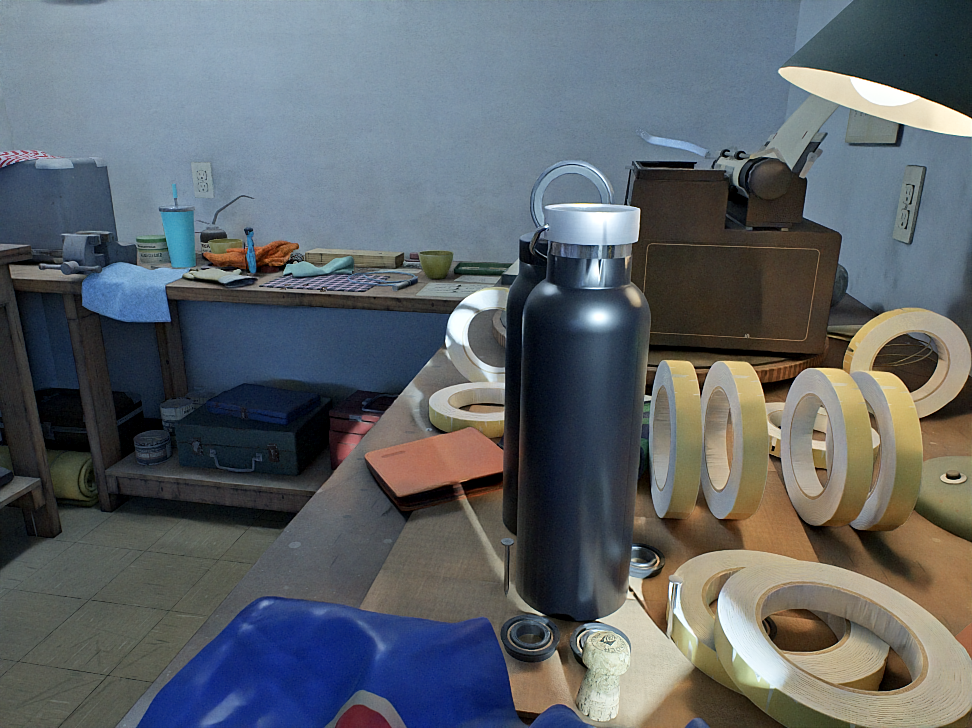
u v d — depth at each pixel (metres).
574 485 0.397
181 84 2.300
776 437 0.649
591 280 0.374
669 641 0.410
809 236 0.776
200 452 2.173
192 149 2.360
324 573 0.479
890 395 0.494
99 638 1.671
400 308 1.779
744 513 0.506
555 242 0.379
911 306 1.094
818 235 0.774
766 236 0.784
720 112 2.038
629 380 0.384
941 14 0.436
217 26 2.223
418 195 2.269
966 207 0.943
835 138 1.533
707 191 0.781
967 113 0.436
